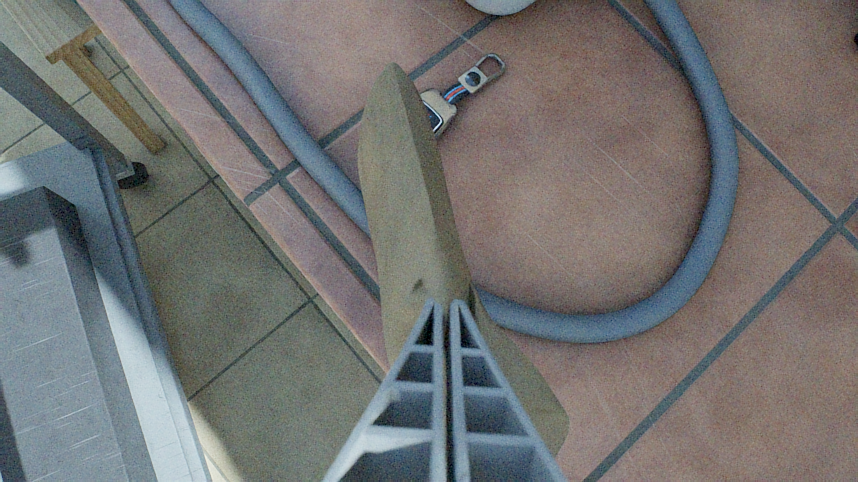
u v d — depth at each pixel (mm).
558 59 404
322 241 363
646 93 402
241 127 377
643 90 403
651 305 351
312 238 363
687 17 420
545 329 344
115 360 944
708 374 359
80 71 963
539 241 372
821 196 393
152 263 1227
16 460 828
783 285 376
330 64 392
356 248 363
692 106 402
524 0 384
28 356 863
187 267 1230
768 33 421
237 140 375
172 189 1268
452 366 143
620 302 366
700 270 358
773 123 404
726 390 357
